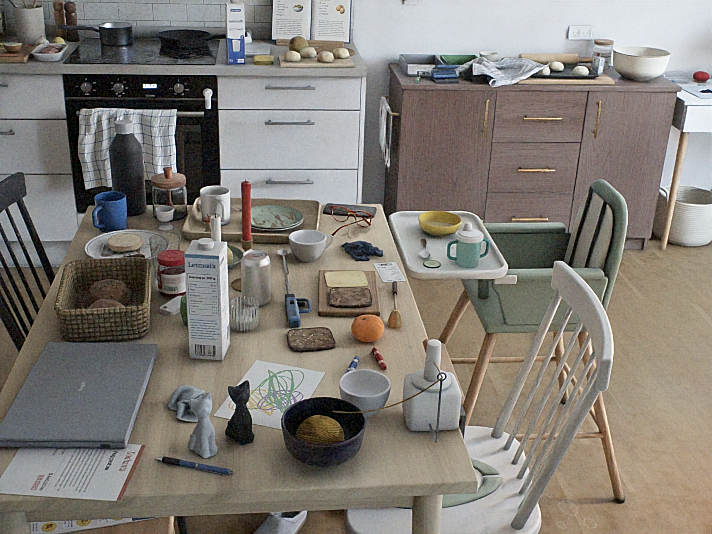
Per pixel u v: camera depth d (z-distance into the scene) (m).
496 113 3.913
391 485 1.477
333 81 3.625
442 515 1.839
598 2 4.181
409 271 2.299
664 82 4.006
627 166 4.083
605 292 2.421
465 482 1.491
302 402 1.567
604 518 2.530
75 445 1.529
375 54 4.177
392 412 1.668
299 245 2.223
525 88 3.867
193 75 3.558
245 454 1.537
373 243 2.390
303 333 1.915
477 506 1.868
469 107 3.889
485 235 2.525
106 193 2.412
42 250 2.432
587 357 2.491
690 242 4.333
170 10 3.994
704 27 4.283
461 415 1.632
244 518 2.480
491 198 4.081
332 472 1.501
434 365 1.583
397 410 1.675
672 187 4.177
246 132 3.677
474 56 4.175
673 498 2.620
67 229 3.774
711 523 2.526
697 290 3.911
